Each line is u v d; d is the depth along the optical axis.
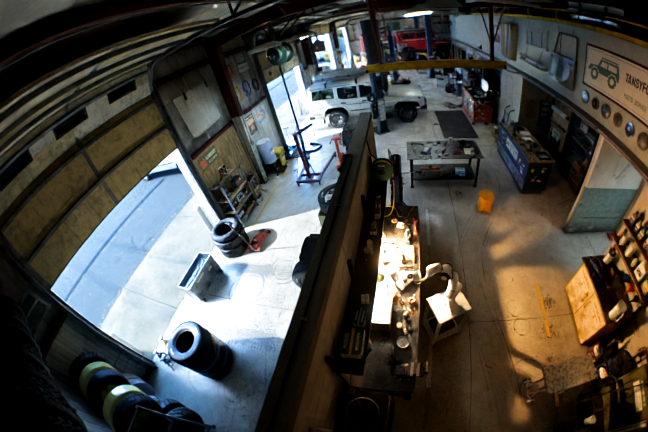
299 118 11.860
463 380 2.736
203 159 5.465
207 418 2.895
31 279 1.728
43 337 1.840
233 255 5.494
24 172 1.669
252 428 2.759
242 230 5.550
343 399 2.326
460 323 3.061
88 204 2.785
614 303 1.894
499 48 6.061
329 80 8.878
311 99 9.255
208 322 4.340
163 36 2.081
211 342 3.302
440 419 2.428
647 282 1.384
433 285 4.015
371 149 4.169
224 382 3.377
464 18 8.744
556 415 1.811
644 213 1.654
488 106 7.270
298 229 5.830
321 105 9.286
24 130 1.332
